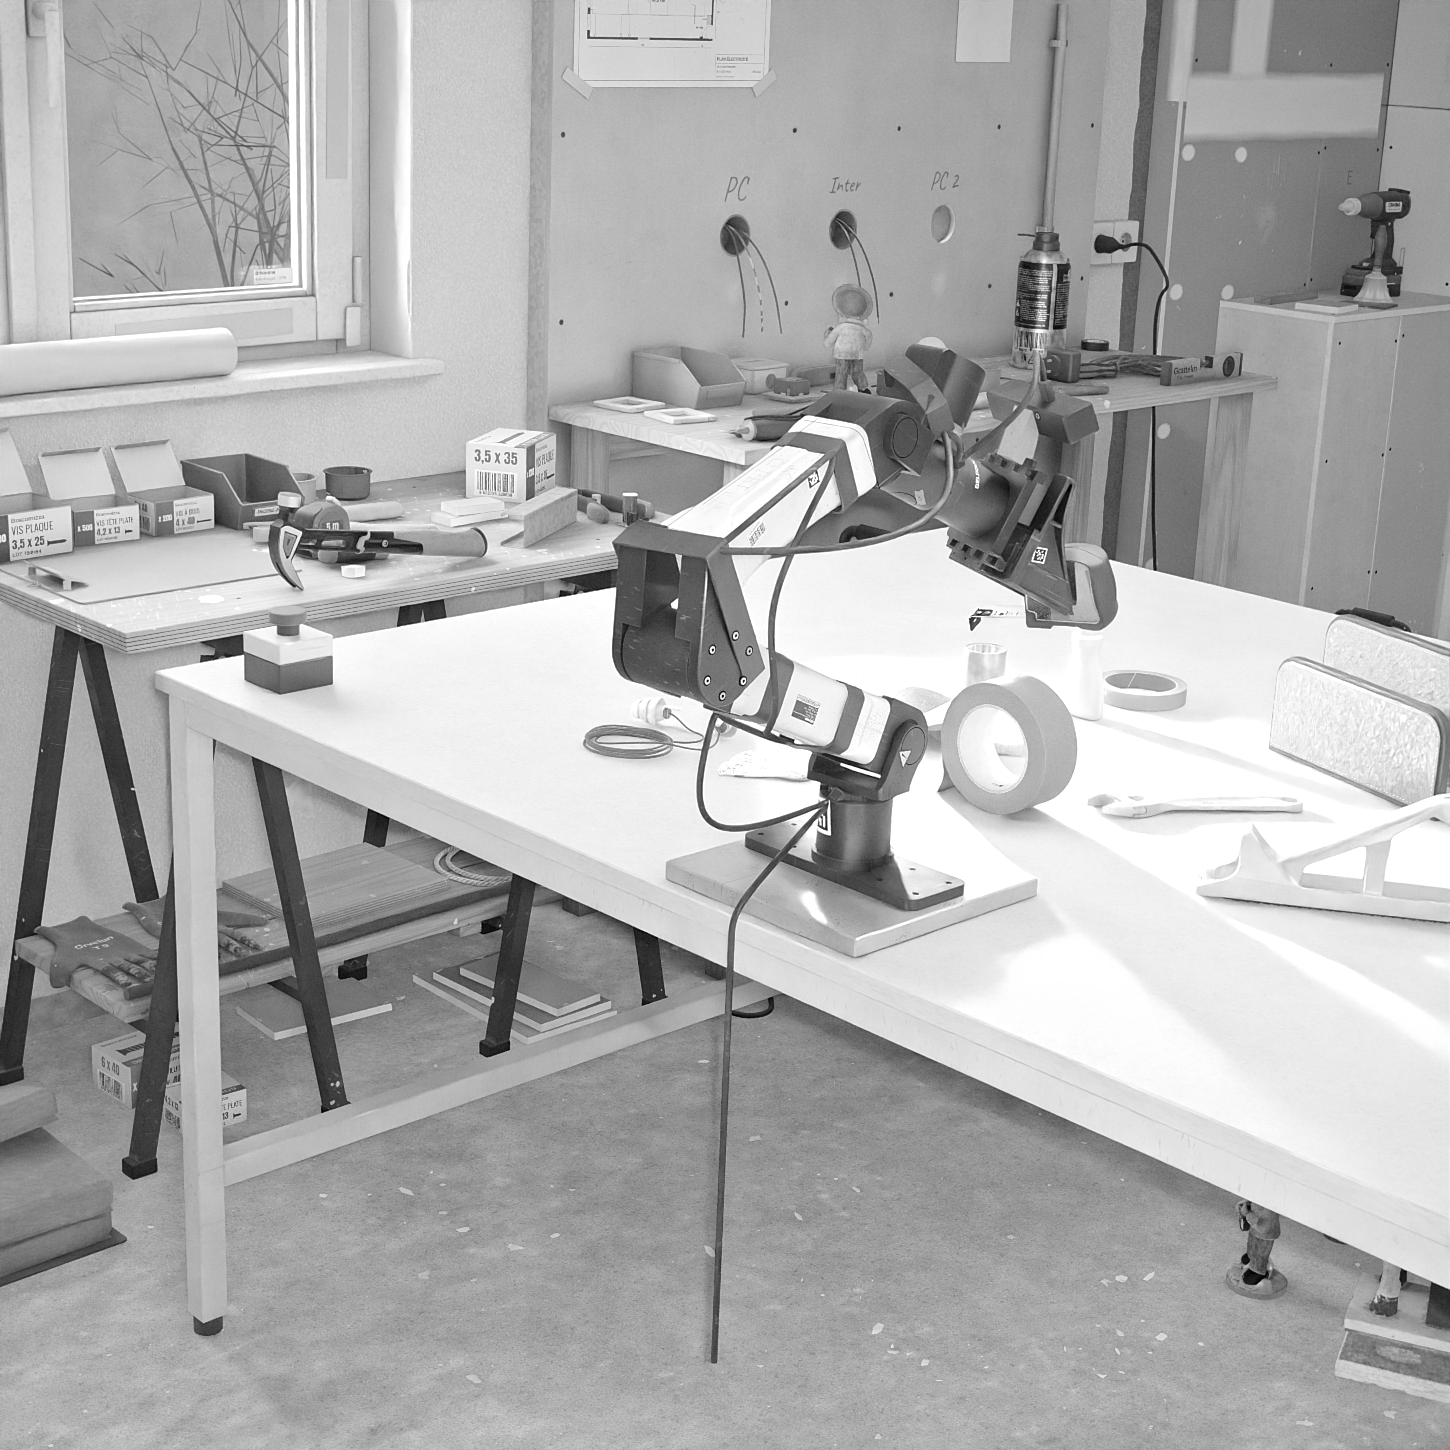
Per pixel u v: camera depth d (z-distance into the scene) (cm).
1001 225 453.7
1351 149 527.6
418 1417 267.3
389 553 318.0
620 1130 335.7
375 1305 289.3
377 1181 318.9
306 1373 274.8
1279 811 229.3
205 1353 277.9
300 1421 265.6
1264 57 498.1
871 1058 361.3
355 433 372.2
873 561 322.1
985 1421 270.7
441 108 368.8
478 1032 364.8
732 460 359.6
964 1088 352.6
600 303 391.1
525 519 334.8
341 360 371.6
